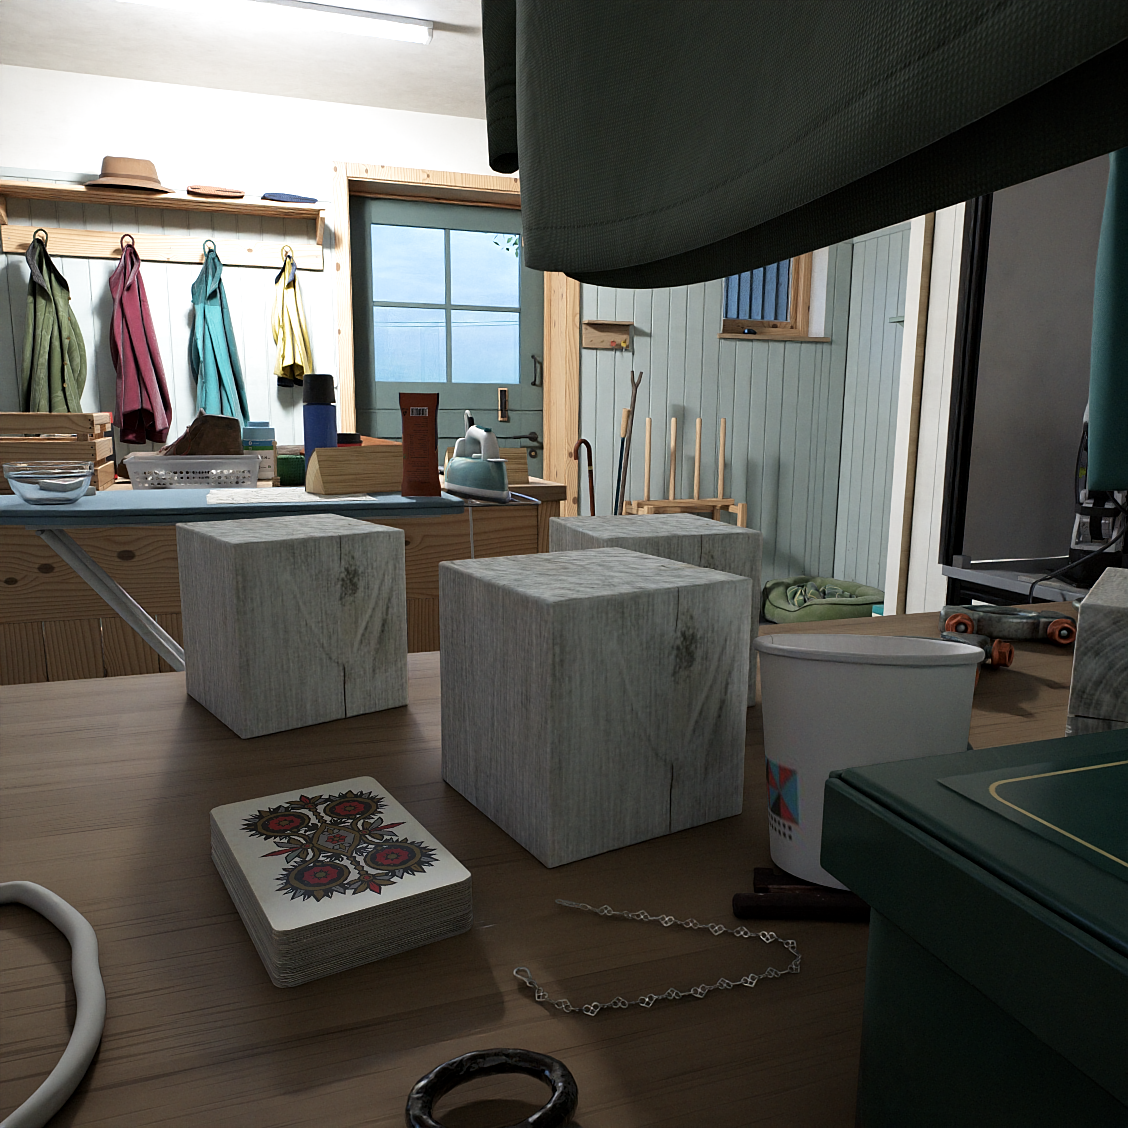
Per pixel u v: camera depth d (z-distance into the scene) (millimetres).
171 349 3816
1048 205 2080
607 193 295
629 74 289
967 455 2061
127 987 239
